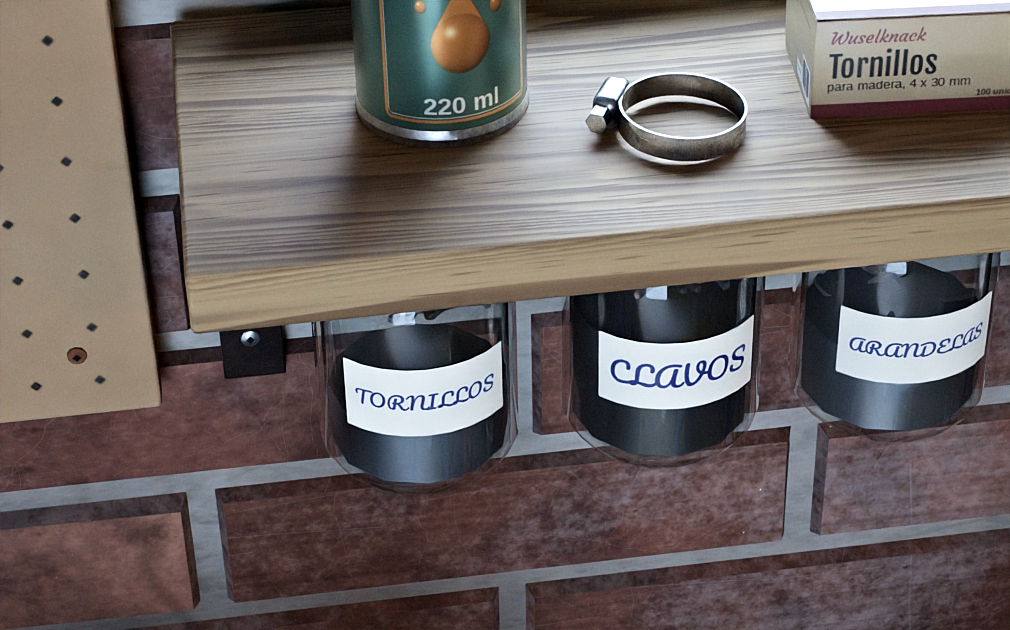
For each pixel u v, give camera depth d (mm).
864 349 787
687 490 986
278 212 712
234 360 905
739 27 803
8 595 965
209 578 986
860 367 791
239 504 956
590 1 822
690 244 702
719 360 776
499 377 778
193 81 781
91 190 835
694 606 1027
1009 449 998
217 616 999
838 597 1036
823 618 1043
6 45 796
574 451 973
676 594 1021
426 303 701
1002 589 1049
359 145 744
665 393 779
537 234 698
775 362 953
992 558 1036
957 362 792
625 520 991
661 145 727
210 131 753
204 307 690
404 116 737
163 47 828
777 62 782
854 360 791
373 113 746
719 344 772
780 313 938
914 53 738
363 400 770
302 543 972
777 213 704
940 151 732
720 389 784
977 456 998
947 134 740
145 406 895
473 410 775
